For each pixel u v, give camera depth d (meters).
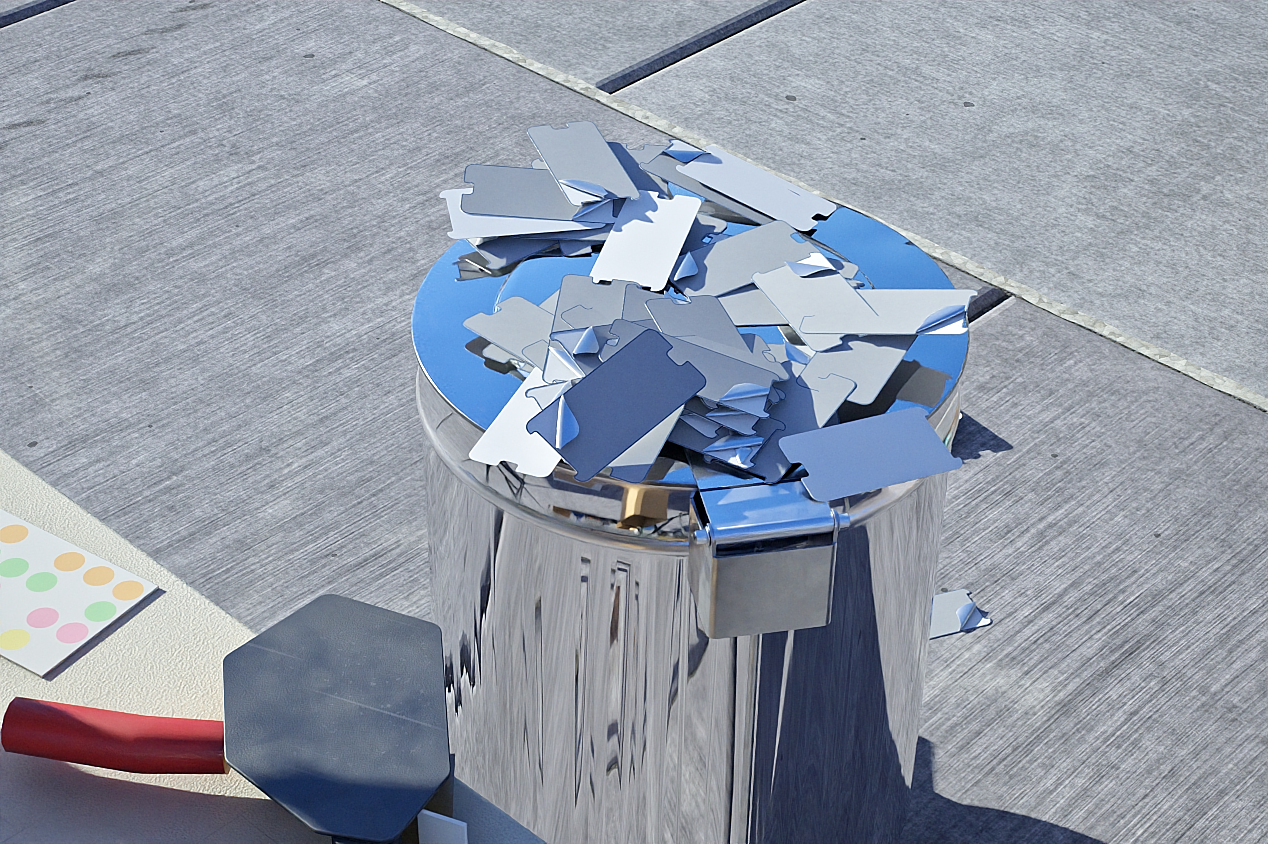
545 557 1.810
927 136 3.445
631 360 1.751
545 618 1.847
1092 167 3.375
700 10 3.780
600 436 1.714
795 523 1.684
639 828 1.945
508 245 1.977
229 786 1.292
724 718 1.870
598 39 3.690
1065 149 3.418
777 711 1.880
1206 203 3.295
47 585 1.428
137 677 1.364
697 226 2.008
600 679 1.858
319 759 1.234
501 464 1.787
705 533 1.676
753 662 1.798
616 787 1.923
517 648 1.887
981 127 3.470
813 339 1.846
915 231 3.223
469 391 1.814
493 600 1.879
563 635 1.847
